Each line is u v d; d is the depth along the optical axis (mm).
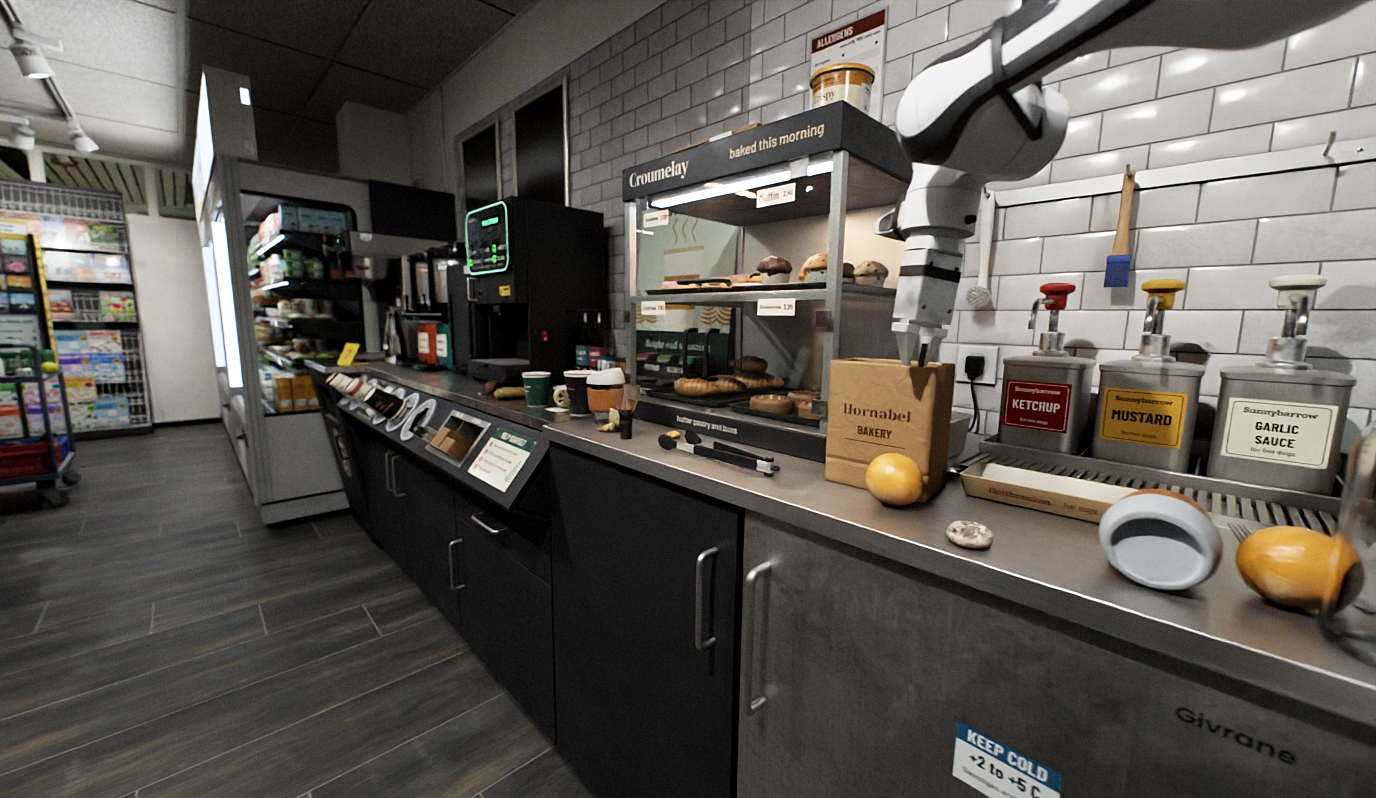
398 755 1415
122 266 4953
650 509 959
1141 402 811
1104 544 507
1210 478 748
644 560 986
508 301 1851
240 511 3131
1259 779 419
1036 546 585
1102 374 850
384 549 2658
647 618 996
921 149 533
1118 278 955
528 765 1391
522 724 1531
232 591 2231
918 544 587
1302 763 401
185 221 5280
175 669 1739
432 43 2761
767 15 1498
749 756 831
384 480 2332
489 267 1897
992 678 557
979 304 1127
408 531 2127
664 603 954
